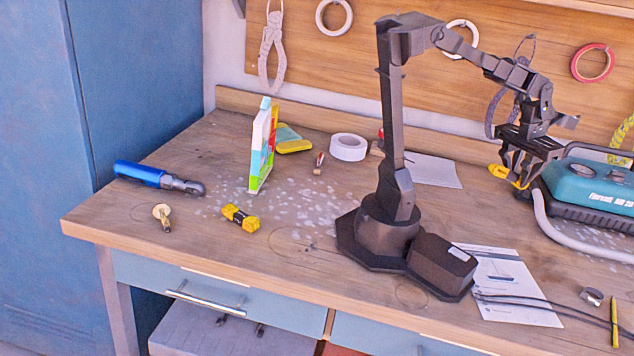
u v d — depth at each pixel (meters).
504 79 0.696
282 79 1.211
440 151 1.244
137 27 0.942
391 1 1.075
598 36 1.007
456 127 1.216
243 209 0.876
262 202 0.909
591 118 1.102
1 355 1.387
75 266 1.075
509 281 0.786
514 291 0.763
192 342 1.068
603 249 0.895
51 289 1.152
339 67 1.192
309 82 1.235
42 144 0.890
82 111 0.835
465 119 1.199
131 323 0.996
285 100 1.280
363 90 1.208
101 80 0.866
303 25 1.157
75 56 0.785
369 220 0.773
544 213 0.966
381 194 0.806
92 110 0.861
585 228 1.003
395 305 0.695
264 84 1.233
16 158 0.929
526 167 0.792
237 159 1.065
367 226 0.779
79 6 0.763
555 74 1.070
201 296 0.830
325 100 1.270
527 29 1.035
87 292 1.119
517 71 0.709
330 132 1.297
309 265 0.752
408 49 0.579
